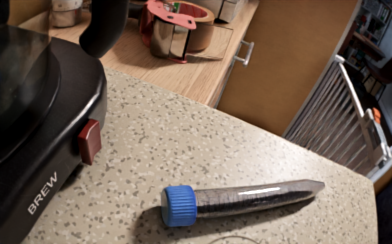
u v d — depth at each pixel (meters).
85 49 0.092
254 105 1.256
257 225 0.135
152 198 0.133
